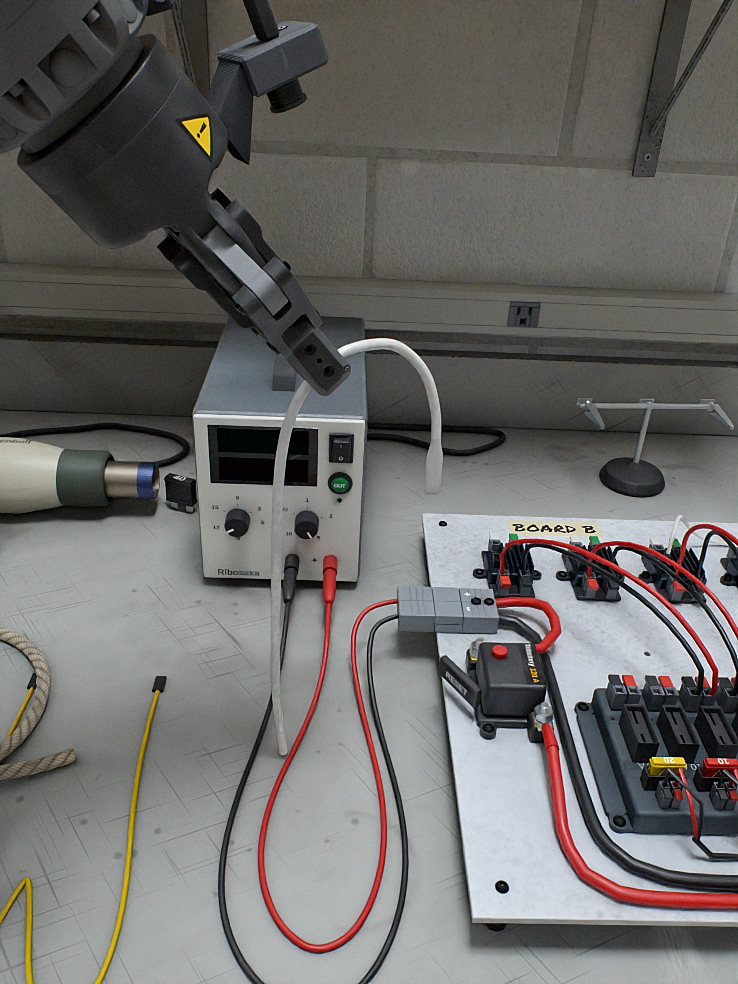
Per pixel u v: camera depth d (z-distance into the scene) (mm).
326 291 922
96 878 491
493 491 892
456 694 589
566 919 450
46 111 299
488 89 853
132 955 453
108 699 612
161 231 920
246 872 499
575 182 900
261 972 449
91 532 792
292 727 597
